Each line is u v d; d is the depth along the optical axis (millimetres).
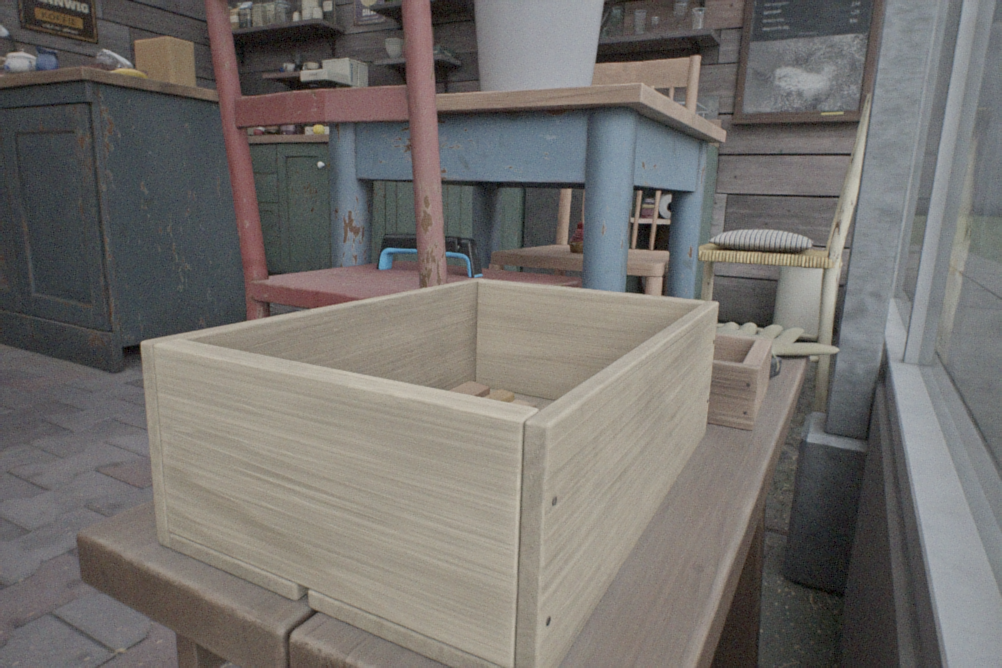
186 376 274
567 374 506
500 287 521
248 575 278
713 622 272
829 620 935
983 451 680
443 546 224
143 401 1795
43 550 1050
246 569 277
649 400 307
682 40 2987
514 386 531
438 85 3829
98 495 1243
